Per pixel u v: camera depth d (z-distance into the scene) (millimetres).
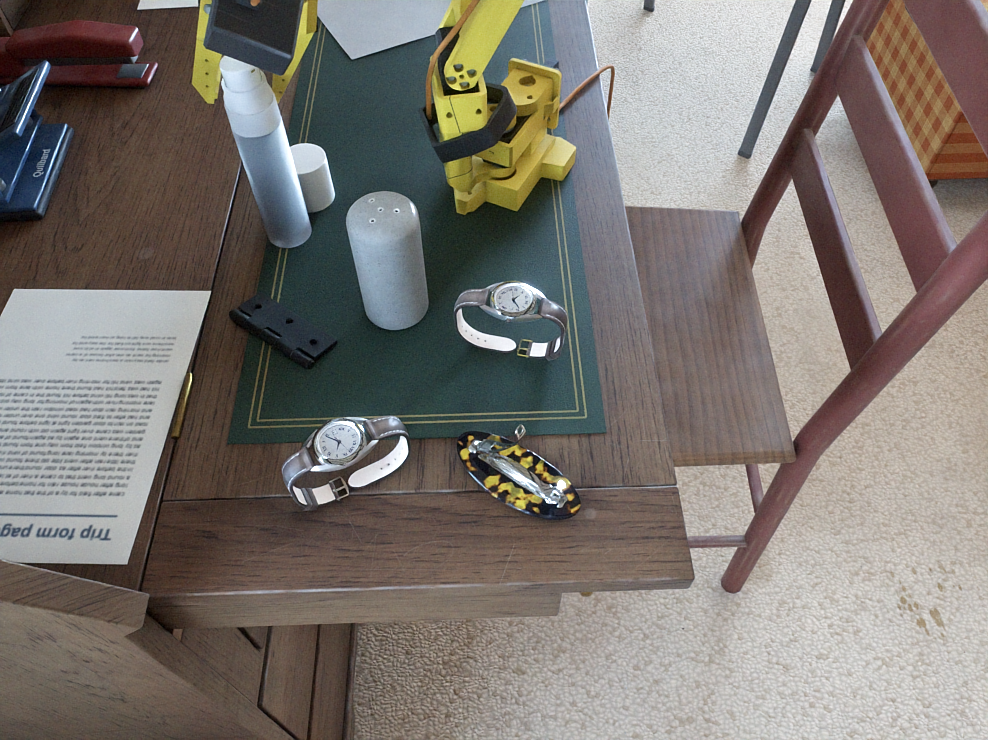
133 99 707
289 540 455
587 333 544
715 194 1740
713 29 2127
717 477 1325
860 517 1280
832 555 1242
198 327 549
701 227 1046
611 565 445
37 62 708
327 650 925
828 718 1100
